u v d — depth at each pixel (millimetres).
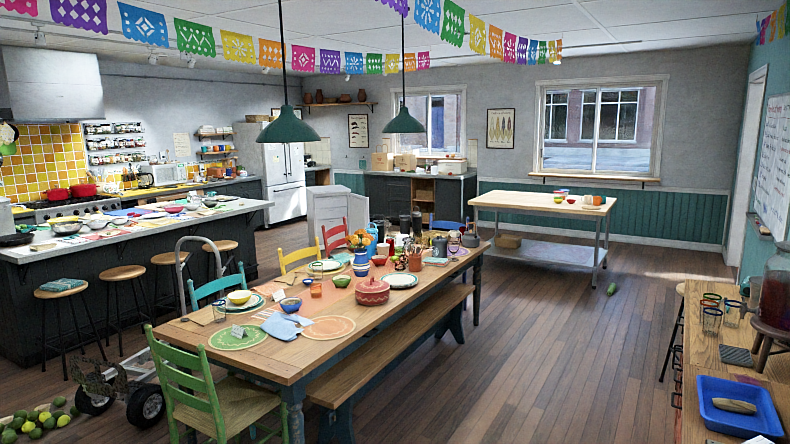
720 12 3837
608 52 6285
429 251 3899
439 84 7861
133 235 3919
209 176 7248
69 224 3933
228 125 7955
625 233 6822
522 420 2915
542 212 5179
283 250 6742
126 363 3167
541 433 2794
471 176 7630
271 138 2449
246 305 2813
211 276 5016
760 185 3845
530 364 3564
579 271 5633
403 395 3197
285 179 8152
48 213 5196
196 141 7462
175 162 6875
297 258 3625
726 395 1632
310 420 2951
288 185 8228
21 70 4926
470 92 7616
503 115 7411
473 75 7538
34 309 3641
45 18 3621
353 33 4510
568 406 3046
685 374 1776
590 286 5140
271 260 6279
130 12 2573
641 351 3728
